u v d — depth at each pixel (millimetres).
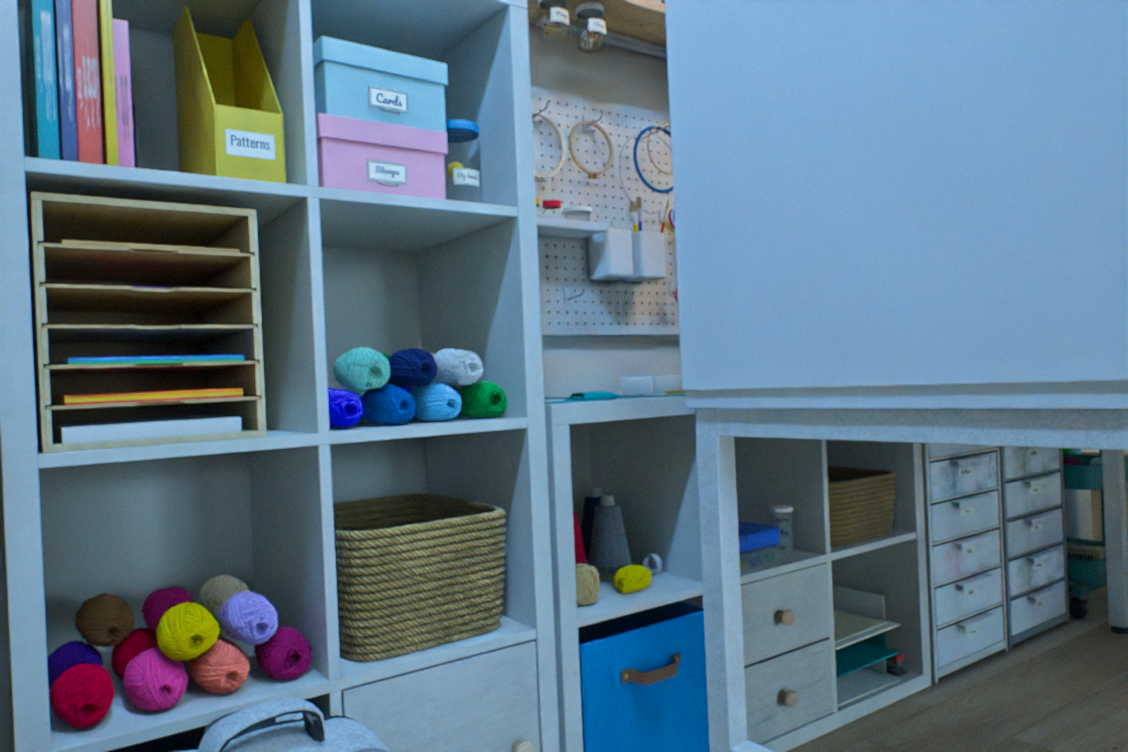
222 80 1370
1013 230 890
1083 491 2817
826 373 1078
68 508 1325
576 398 1504
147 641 1186
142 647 1176
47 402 983
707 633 1279
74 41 1036
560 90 1914
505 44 1366
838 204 1055
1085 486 2445
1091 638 2306
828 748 1711
